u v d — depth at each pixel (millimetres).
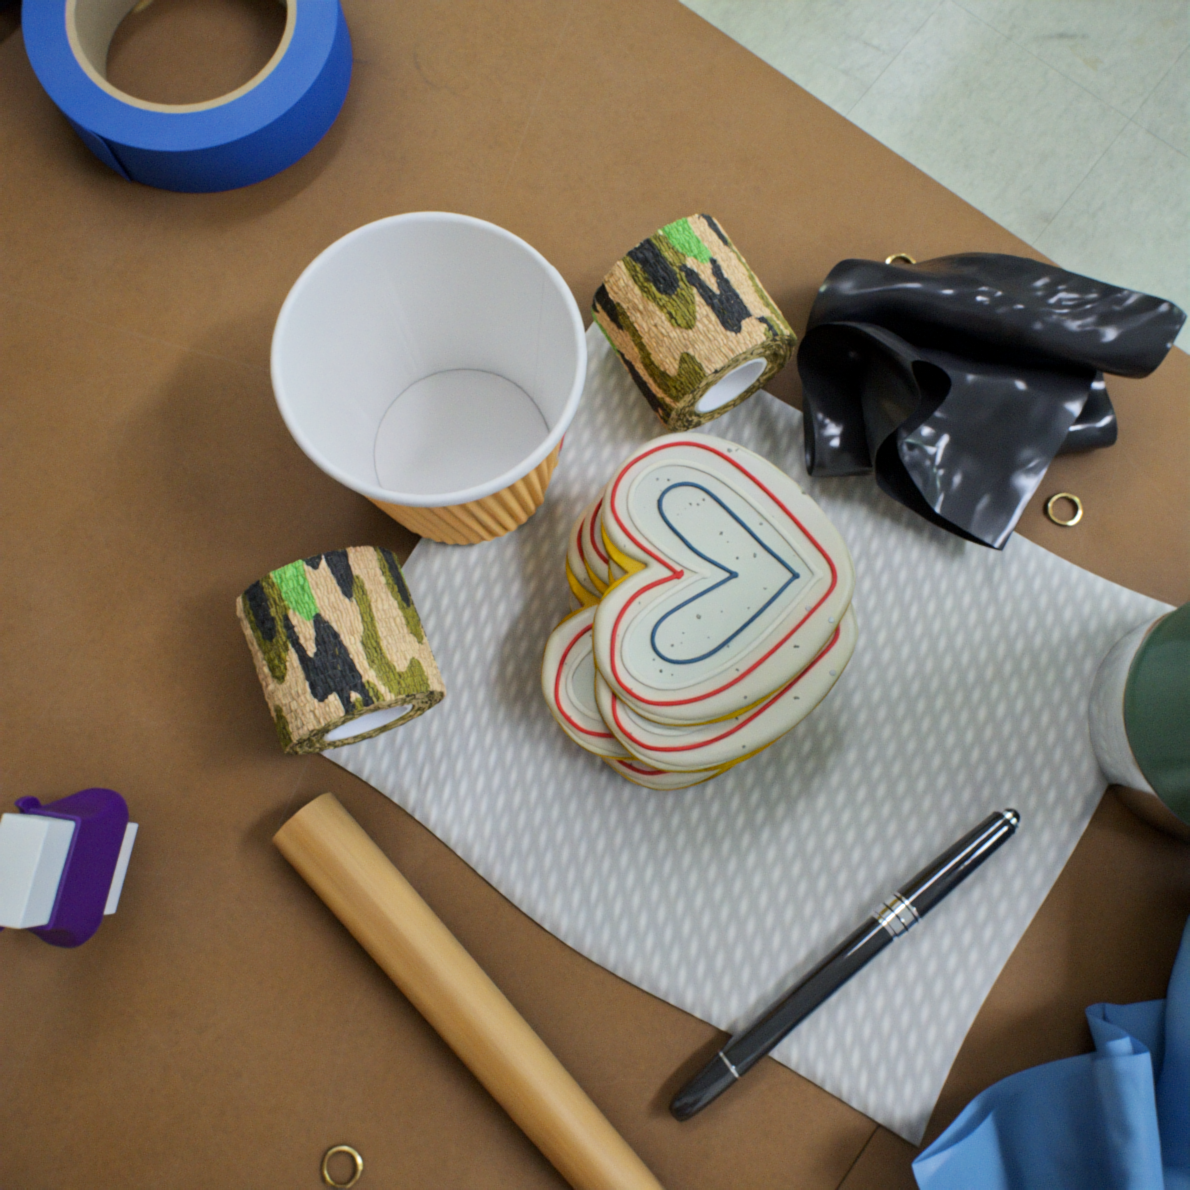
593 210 403
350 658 312
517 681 363
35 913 294
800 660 322
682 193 406
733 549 329
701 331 337
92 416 381
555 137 410
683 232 345
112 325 389
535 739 359
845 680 366
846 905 349
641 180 407
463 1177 330
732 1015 341
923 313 361
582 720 334
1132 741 334
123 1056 336
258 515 375
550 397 359
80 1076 334
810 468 379
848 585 327
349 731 343
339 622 315
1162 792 329
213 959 343
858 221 405
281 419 383
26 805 305
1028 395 361
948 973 345
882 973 345
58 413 381
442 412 377
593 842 352
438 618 367
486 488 291
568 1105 318
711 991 342
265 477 378
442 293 342
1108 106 1456
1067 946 349
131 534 372
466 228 312
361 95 412
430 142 408
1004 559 376
